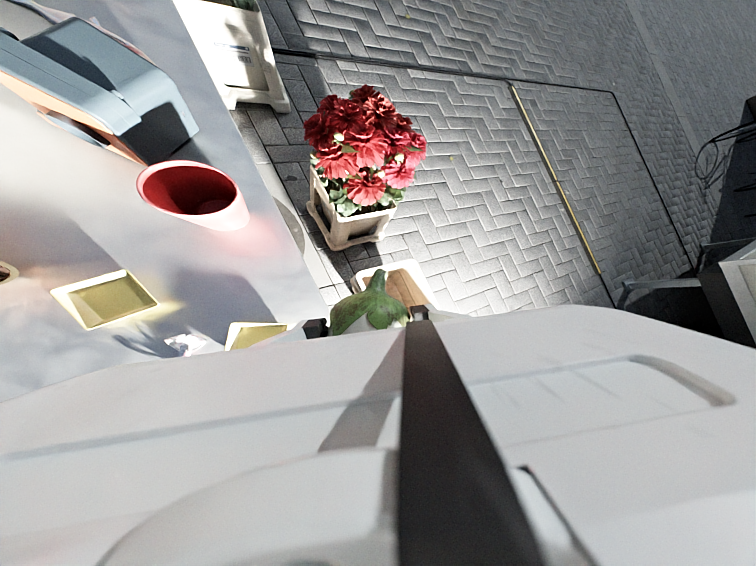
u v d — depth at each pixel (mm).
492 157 1337
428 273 1066
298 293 382
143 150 295
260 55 724
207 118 373
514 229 1312
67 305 273
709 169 2539
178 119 314
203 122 370
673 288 1859
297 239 883
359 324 105
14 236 279
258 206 381
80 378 65
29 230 284
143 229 323
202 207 346
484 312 1148
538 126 1540
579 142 1689
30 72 207
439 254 1105
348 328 106
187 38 381
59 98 217
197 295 334
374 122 435
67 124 248
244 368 61
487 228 1239
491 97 1414
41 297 279
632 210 1812
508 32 1581
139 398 52
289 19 1011
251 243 369
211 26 628
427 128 1197
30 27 313
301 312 380
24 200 286
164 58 364
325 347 69
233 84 812
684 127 2464
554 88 1680
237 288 353
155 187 273
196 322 329
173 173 281
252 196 380
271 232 382
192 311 329
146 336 307
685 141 2413
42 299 279
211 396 50
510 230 1300
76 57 229
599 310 75
